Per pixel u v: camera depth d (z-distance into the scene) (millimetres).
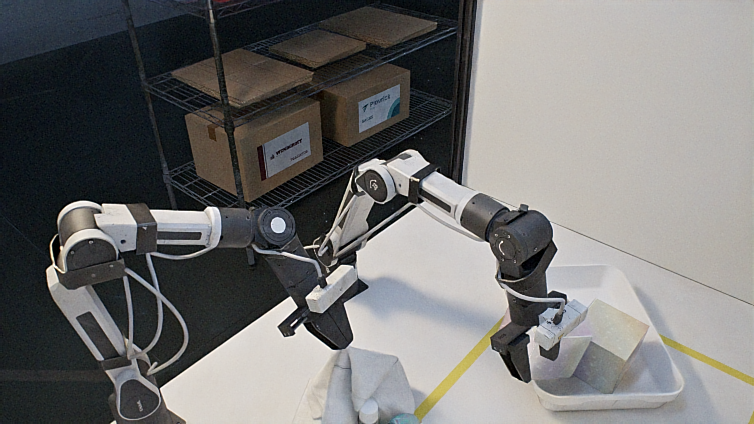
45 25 4735
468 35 1381
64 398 2025
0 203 3009
